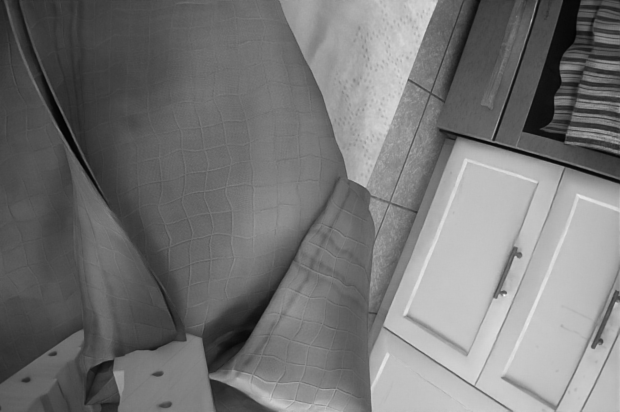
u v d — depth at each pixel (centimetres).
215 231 11.2
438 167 155.9
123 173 10.6
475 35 138.2
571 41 115.4
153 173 11.1
